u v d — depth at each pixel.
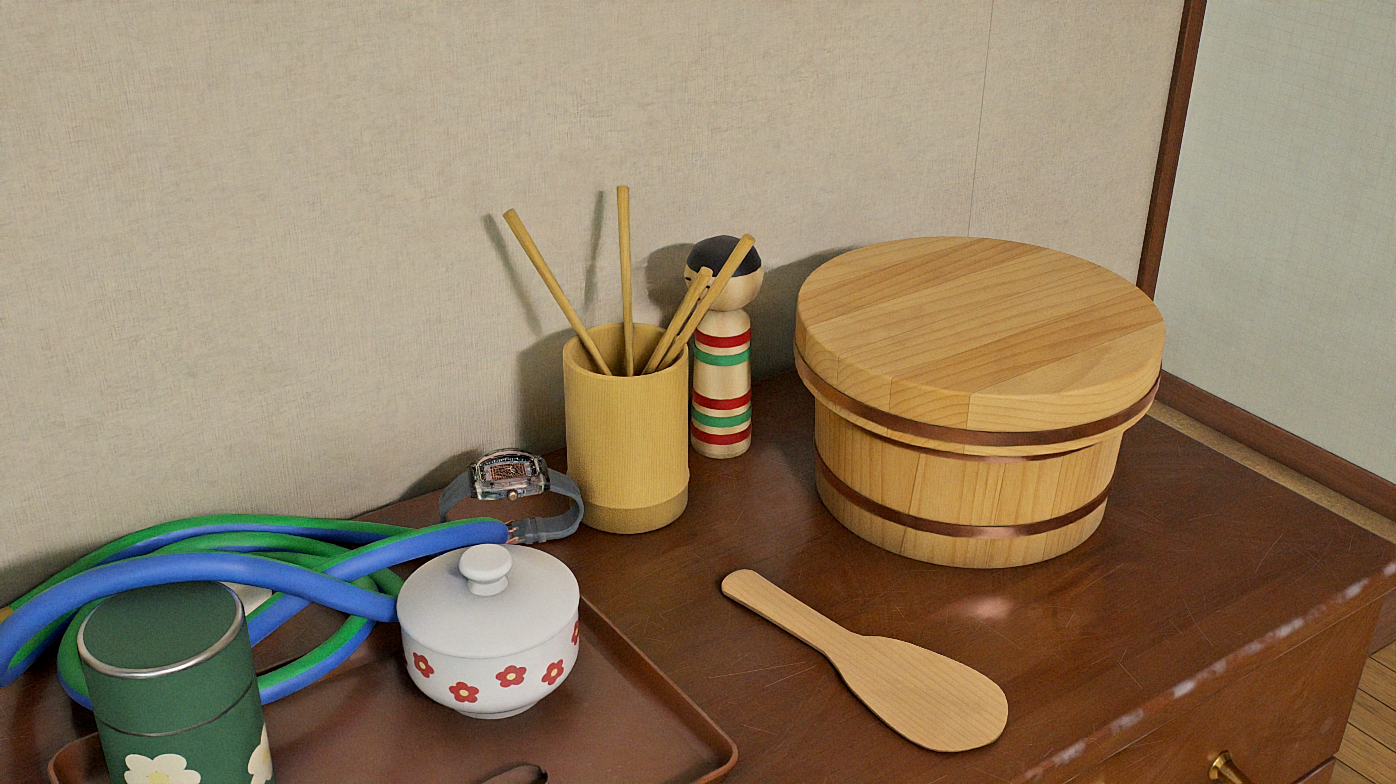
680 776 0.753
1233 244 2.544
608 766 0.759
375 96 0.873
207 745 0.679
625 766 0.759
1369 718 2.007
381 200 0.904
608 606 0.886
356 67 0.859
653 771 0.756
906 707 0.803
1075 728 0.795
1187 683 0.830
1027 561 0.924
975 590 0.903
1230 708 0.889
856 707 0.809
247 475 0.929
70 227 0.801
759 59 1.030
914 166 1.165
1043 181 1.266
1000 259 1.007
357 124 0.874
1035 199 1.270
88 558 0.875
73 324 0.824
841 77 1.082
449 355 0.981
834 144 1.105
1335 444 2.486
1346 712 1.002
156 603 0.691
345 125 0.870
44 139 0.774
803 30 1.042
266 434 0.925
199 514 0.921
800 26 1.039
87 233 0.808
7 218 0.780
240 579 0.706
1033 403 0.843
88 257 0.813
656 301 1.067
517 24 0.908
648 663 0.810
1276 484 1.011
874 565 0.925
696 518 0.969
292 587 0.719
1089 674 0.835
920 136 1.155
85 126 0.784
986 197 1.231
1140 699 0.816
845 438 0.927
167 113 0.806
